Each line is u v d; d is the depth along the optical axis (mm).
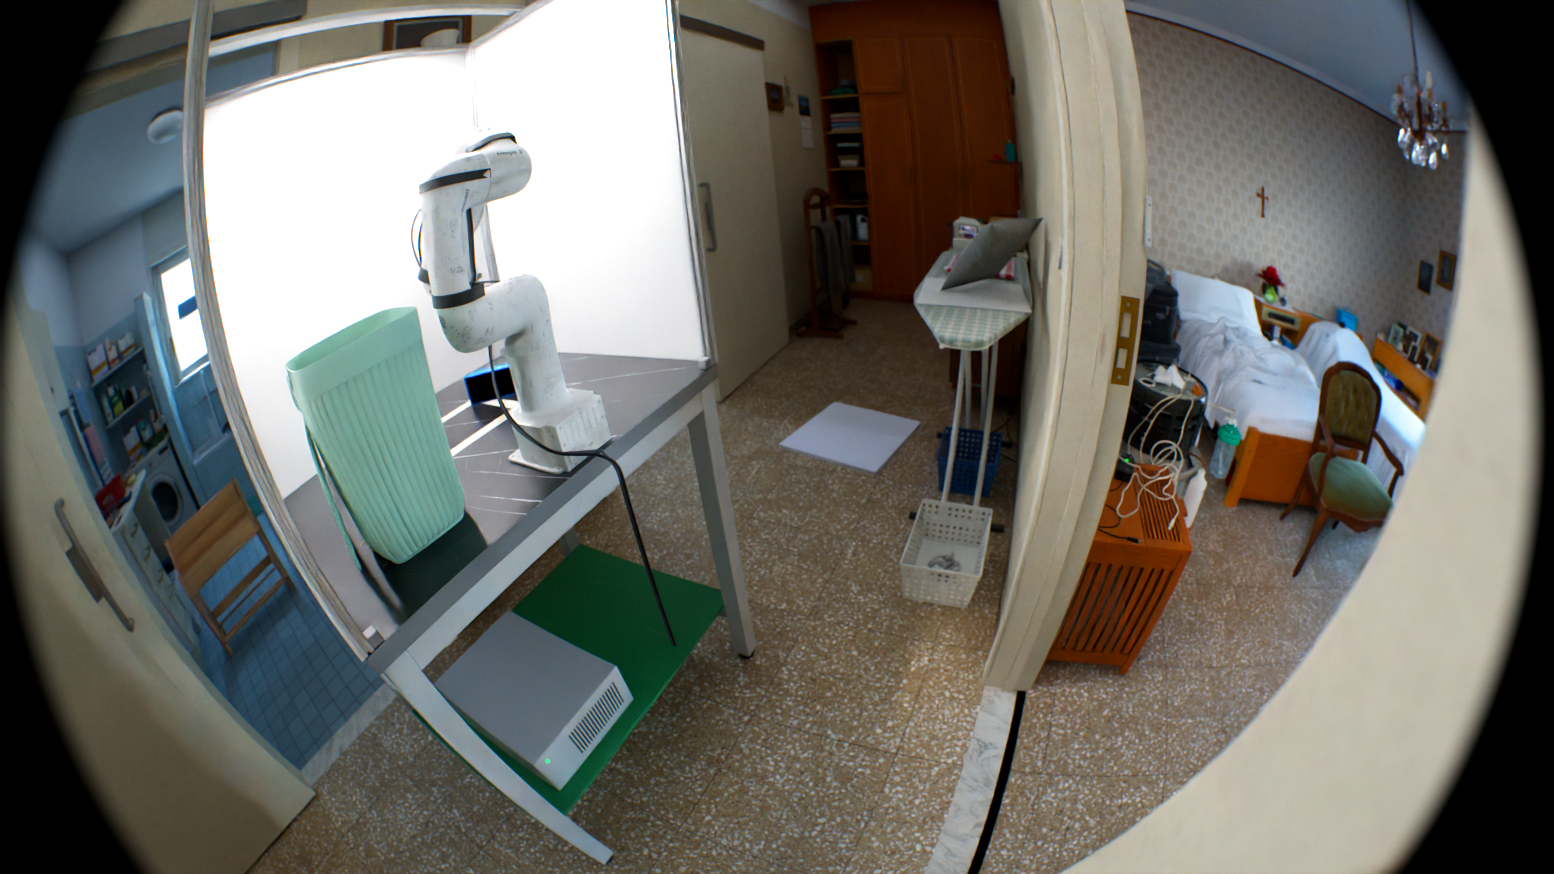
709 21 2308
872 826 924
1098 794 822
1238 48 1550
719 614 1386
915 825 904
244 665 1105
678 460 2491
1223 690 913
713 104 2442
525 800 636
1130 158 587
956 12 2963
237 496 1438
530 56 881
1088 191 653
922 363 3253
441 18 979
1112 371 769
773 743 1182
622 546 1959
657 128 873
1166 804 98
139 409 1457
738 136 2728
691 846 905
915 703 1240
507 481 733
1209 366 1904
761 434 2639
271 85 436
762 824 961
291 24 316
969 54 3124
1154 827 96
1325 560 1093
